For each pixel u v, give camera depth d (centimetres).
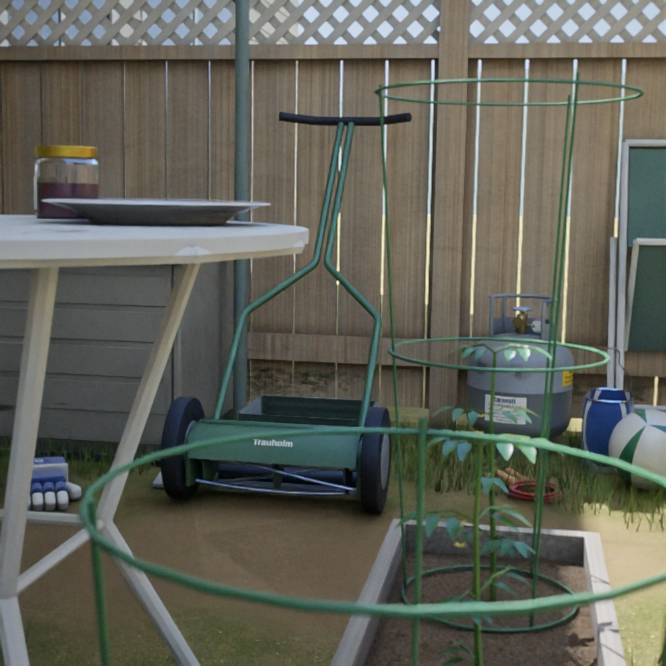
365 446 245.0
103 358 301.9
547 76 335.1
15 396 307.9
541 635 121.4
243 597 40.1
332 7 342.8
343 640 109.8
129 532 238.7
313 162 350.9
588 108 334.1
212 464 264.8
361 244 351.3
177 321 129.1
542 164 338.5
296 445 253.1
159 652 177.0
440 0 333.8
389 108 344.6
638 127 332.1
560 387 309.7
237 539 234.7
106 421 304.3
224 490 273.5
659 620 194.1
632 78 330.7
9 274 303.8
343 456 250.0
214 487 276.1
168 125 358.0
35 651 176.6
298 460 251.3
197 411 267.1
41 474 261.8
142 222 117.1
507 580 138.3
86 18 506.4
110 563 218.7
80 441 306.6
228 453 254.4
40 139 366.4
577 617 126.5
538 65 335.1
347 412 306.6
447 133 338.3
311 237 354.0
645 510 258.9
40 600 198.5
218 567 217.0
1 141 369.5
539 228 341.0
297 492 259.2
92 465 295.9
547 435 117.6
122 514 251.8
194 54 349.7
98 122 362.2
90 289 300.1
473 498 270.2
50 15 359.2
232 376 352.4
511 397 307.3
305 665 173.1
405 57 338.1
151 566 42.7
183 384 302.0
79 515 49.5
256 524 246.0
